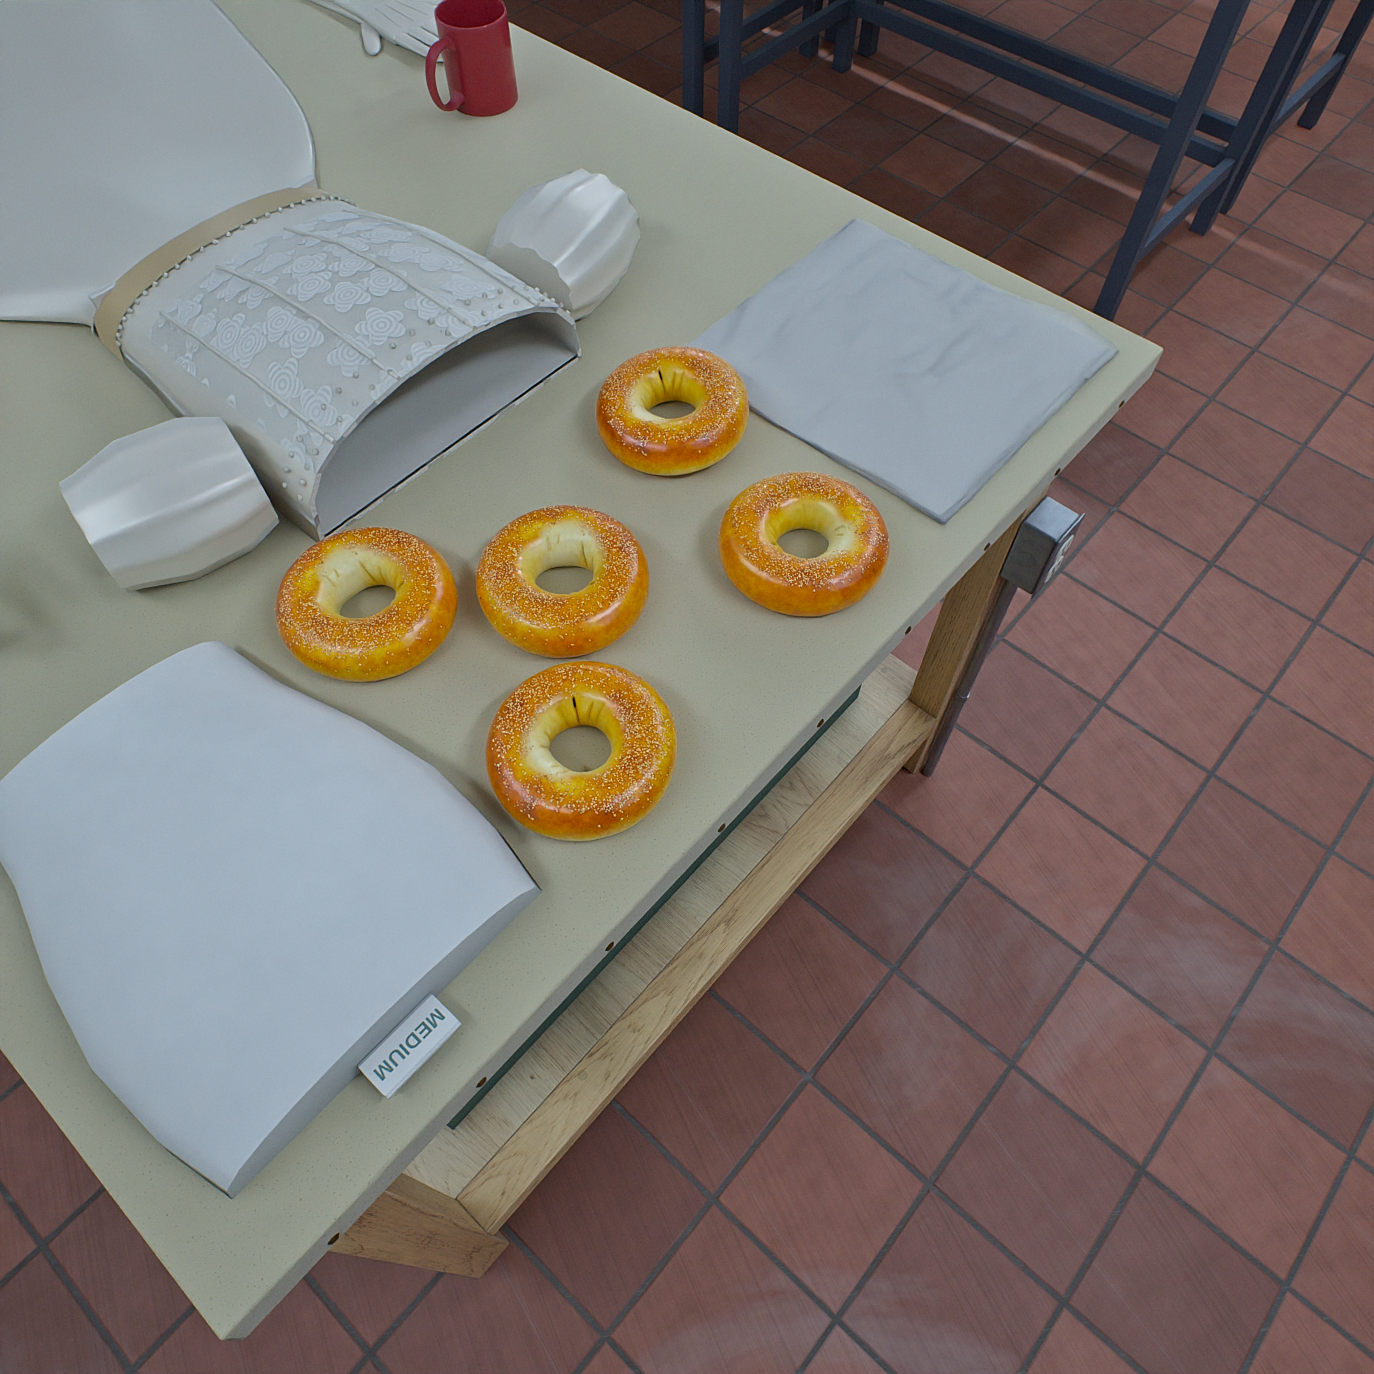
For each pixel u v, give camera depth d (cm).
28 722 77.3
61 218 108.2
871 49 289.9
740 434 89.7
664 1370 127.8
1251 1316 131.3
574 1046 128.9
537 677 74.8
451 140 117.9
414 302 86.4
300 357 83.7
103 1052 59.7
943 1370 128.0
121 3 133.1
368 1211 77.5
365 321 85.0
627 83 124.5
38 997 66.5
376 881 63.7
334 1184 60.9
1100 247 246.4
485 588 79.5
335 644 76.3
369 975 61.9
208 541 80.0
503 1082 126.6
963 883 161.8
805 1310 131.3
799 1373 127.9
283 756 67.9
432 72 113.6
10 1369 127.4
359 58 127.0
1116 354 99.6
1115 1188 139.0
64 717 77.5
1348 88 284.4
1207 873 162.8
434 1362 128.1
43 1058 64.5
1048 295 104.1
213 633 81.6
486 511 88.5
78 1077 64.0
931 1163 140.4
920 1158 140.8
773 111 276.4
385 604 83.2
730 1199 138.0
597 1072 127.3
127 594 83.6
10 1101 143.8
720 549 83.4
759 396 96.2
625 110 121.4
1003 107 278.2
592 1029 130.0
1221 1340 129.9
